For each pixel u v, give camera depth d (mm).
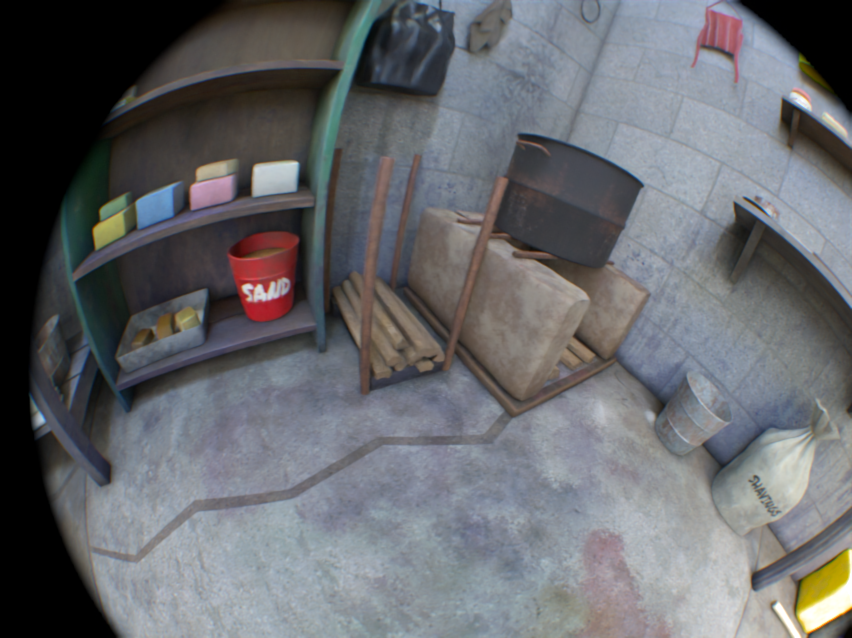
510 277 626
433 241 817
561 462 680
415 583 393
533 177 612
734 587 433
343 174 641
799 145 246
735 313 704
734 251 643
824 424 368
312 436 539
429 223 815
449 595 391
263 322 595
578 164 541
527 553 486
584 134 900
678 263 826
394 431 618
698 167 623
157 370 369
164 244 367
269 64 170
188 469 354
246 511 367
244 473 417
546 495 599
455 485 564
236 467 417
